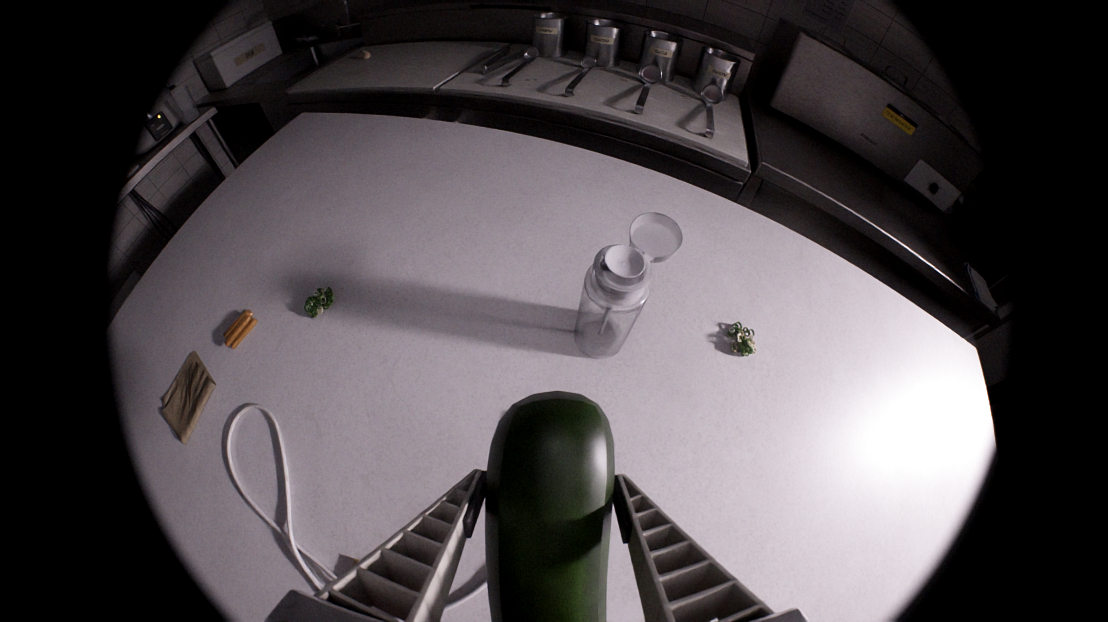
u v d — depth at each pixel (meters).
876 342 0.384
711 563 0.063
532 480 0.093
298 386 0.310
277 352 0.326
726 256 0.439
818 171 0.577
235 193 0.483
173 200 1.012
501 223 0.441
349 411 0.304
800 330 0.386
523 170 0.500
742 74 0.681
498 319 0.371
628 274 0.250
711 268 0.426
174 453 0.230
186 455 0.234
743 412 0.329
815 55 0.506
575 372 0.346
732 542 0.257
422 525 0.081
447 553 0.069
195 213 0.456
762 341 0.375
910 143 0.516
